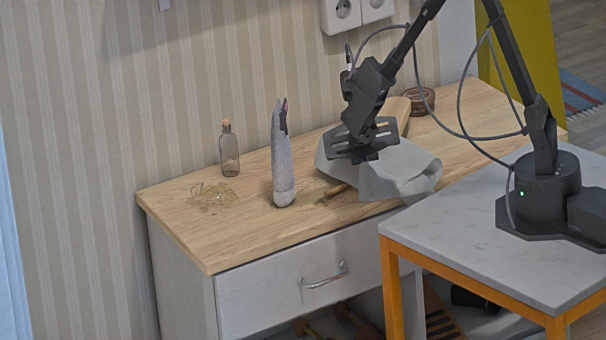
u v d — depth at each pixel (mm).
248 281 3367
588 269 3048
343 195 3506
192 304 3493
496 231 3211
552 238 3156
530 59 4674
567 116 5757
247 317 3386
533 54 4673
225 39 3654
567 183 3173
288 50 3731
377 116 3390
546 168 3176
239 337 3389
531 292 3002
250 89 3711
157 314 3740
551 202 3176
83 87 3532
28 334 1407
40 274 3589
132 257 3678
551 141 3157
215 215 3496
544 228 3178
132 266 3683
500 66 4664
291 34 3725
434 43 3900
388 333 3359
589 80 6000
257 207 3505
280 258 3388
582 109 5787
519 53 3174
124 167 3618
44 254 3582
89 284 3647
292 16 3715
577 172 3190
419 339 3620
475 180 3405
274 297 3404
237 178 3635
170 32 3592
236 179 3632
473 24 3936
